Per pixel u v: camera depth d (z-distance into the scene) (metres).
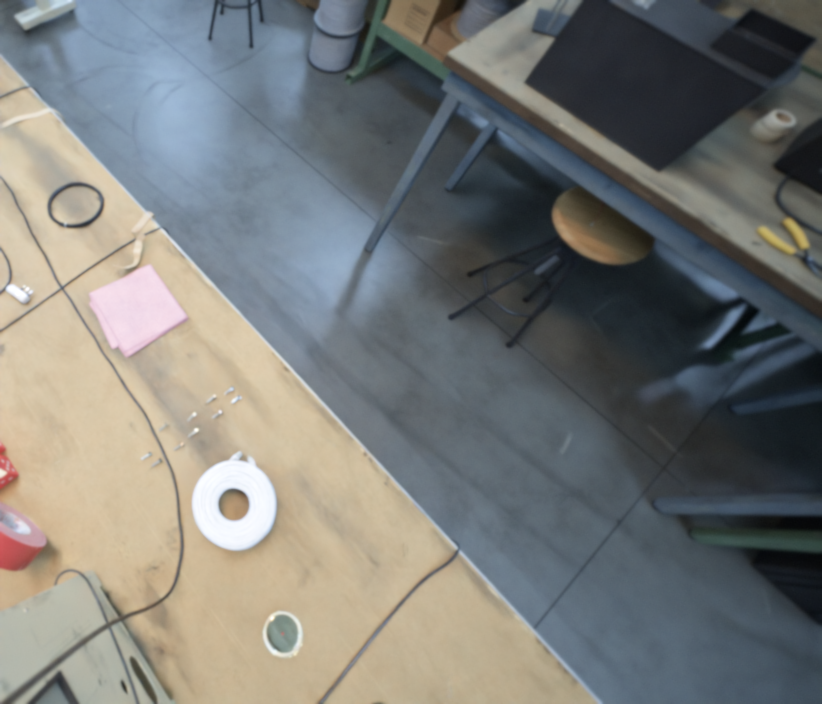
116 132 2.214
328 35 2.221
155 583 0.756
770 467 1.589
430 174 2.121
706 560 1.468
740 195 0.947
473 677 0.707
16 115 1.193
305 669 0.710
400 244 1.959
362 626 0.733
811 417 1.663
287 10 2.613
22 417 0.868
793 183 0.962
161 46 2.476
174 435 0.856
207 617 0.737
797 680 1.340
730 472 1.581
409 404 1.671
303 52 2.465
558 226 1.276
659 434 1.633
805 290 0.860
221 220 2.004
